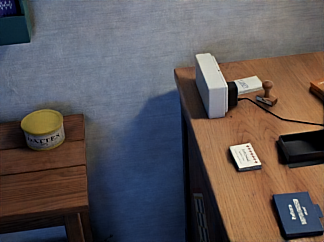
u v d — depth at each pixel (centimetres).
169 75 187.3
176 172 211.9
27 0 165.6
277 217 124.0
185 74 174.9
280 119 153.4
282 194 127.6
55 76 181.3
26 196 156.8
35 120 174.6
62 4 167.9
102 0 168.9
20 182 161.7
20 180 162.4
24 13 158.5
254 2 176.5
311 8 180.5
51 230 219.9
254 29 182.0
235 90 154.3
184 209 223.7
